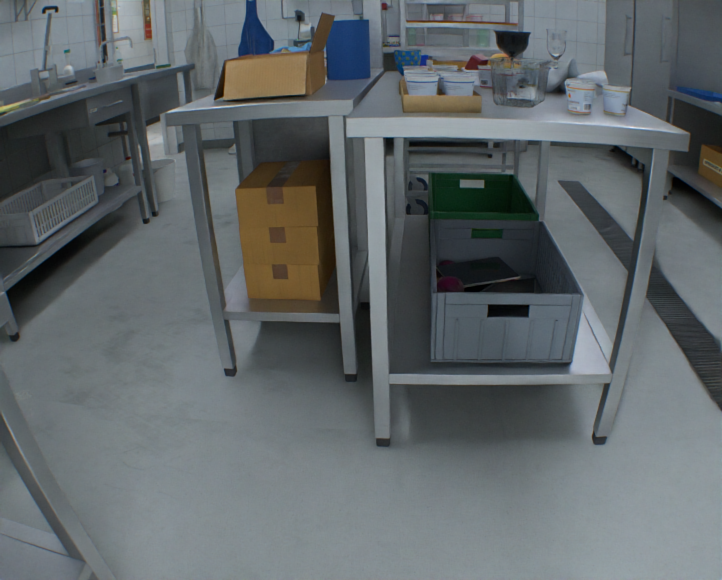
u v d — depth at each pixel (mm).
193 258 2573
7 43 2323
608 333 1866
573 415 1480
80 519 1127
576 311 1218
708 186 2775
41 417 1472
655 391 1546
